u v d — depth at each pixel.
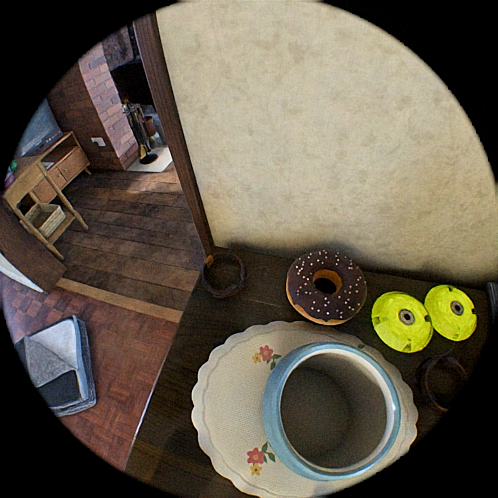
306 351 0.149
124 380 1.051
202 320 0.293
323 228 0.319
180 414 0.227
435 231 0.270
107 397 0.999
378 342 0.262
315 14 0.140
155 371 1.078
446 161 0.200
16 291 1.396
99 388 1.024
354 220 0.294
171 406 0.232
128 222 1.758
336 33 0.148
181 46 0.180
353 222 0.297
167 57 0.190
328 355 0.193
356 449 0.155
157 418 0.224
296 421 0.210
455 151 0.189
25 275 1.186
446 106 0.161
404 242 0.300
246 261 0.347
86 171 2.217
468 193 0.216
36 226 1.558
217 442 0.208
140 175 2.171
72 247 1.630
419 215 0.260
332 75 0.174
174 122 0.234
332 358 0.197
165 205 1.858
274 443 0.130
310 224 0.319
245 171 0.276
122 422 0.930
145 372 1.075
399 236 0.294
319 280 0.320
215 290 0.303
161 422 0.221
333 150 0.228
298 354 0.149
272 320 0.288
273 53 0.172
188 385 0.245
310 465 0.110
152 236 1.648
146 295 1.348
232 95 0.208
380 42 0.143
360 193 0.260
